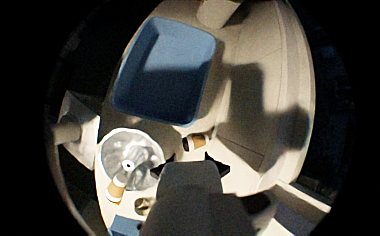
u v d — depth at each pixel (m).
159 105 0.393
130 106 0.356
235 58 0.458
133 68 0.326
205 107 0.453
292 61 0.187
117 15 0.686
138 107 0.369
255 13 0.339
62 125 0.265
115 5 0.610
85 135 0.419
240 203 0.062
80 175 0.876
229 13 0.313
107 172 0.274
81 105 0.396
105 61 0.914
